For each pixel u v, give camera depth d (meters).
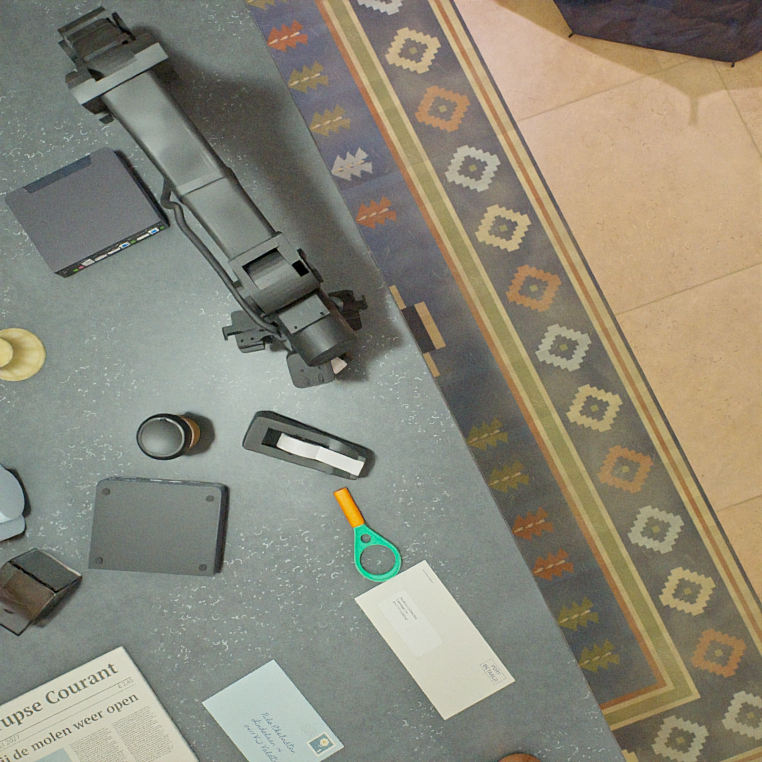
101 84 0.585
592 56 1.779
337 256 0.973
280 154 0.977
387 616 0.955
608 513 1.736
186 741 0.950
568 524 1.734
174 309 0.969
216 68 0.980
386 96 1.766
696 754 1.718
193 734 0.950
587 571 1.731
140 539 0.918
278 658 0.954
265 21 1.770
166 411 0.964
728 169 1.772
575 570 1.731
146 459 0.962
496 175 1.761
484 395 1.743
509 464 1.738
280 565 0.958
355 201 1.756
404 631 0.954
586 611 1.728
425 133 1.763
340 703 0.953
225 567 0.958
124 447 0.962
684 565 1.733
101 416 0.963
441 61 1.770
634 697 1.722
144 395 0.964
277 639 0.955
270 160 0.976
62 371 0.965
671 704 1.722
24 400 0.963
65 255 0.927
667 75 1.779
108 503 0.919
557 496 1.736
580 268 1.755
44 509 0.958
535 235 1.757
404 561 0.960
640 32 1.712
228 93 0.979
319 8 1.772
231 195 0.632
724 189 1.770
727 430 1.750
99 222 0.929
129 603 0.955
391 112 1.764
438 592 0.957
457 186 1.760
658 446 1.742
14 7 0.981
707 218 1.768
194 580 0.957
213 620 0.955
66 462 0.961
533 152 1.770
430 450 0.965
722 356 1.756
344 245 0.973
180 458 0.962
